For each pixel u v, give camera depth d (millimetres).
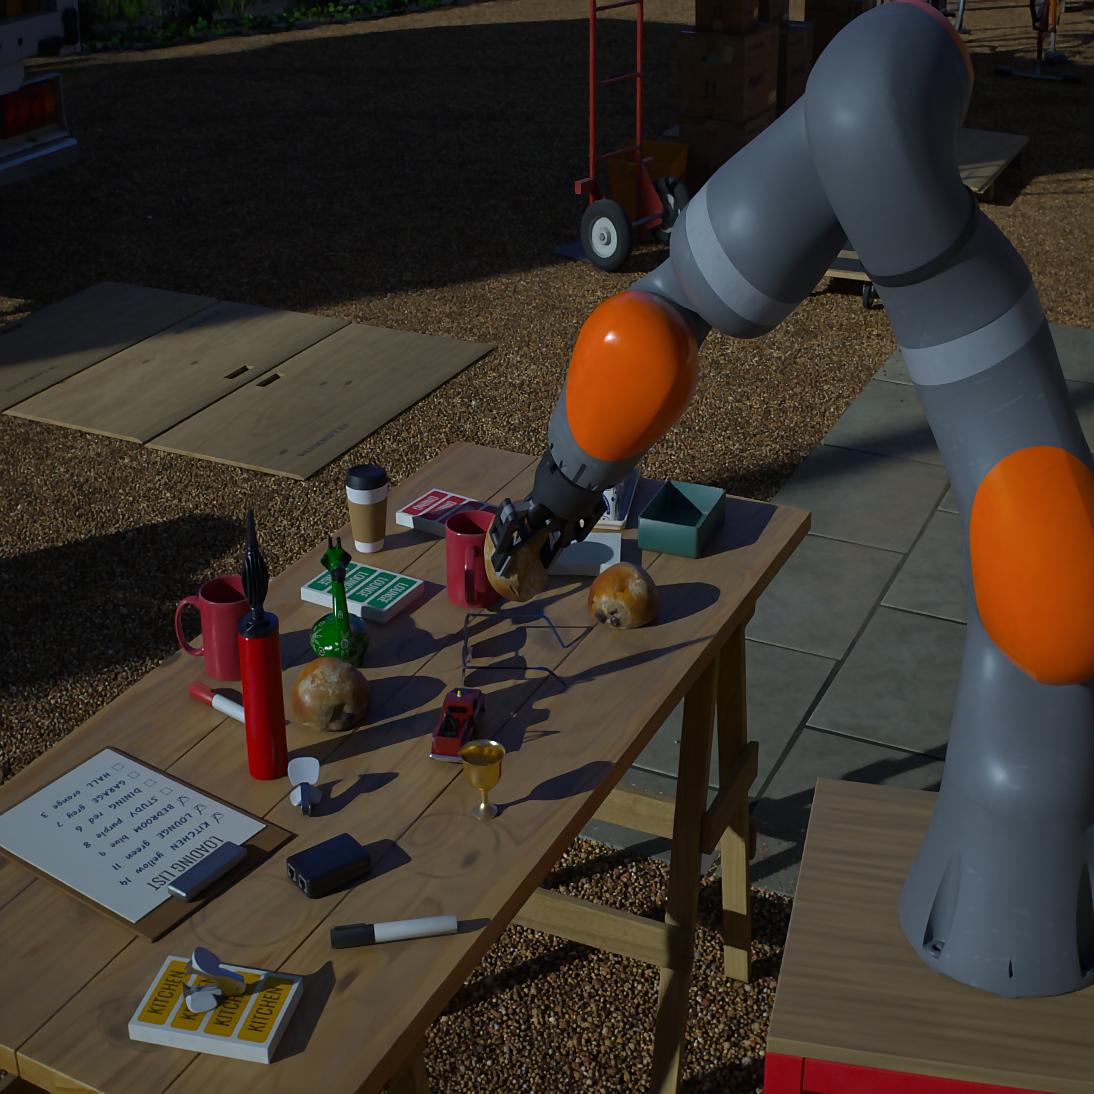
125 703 2164
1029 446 1495
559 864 3280
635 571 2352
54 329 6140
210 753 2060
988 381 1495
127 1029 1612
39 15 6753
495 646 2303
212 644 2203
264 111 9723
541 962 3011
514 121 9371
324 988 1674
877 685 3878
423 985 1680
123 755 2045
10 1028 1606
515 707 2161
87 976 1681
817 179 1549
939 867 1693
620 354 1675
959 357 1494
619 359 1677
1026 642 1520
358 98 9985
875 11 1464
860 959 1706
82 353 5897
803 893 1806
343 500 4802
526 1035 2849
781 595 4278
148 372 5714
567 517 1849
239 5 13139
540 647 2301
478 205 7719
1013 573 1505
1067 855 1628
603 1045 2819
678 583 2470
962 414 1513
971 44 11876
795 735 3692
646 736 2131
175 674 2232
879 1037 1600
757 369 5773
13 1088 2010
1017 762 1621
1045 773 1612
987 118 9555
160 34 11784
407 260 6938
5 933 1739
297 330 6094
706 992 2941
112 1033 1605
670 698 2194
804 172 1548
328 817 1942
